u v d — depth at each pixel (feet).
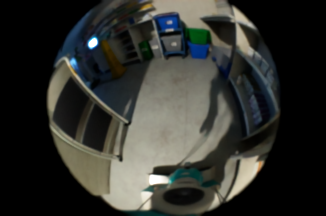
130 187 1.124
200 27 3.516
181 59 4.380
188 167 0.458
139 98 3.111
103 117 1.558
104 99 3.718
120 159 1.694
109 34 3.340
